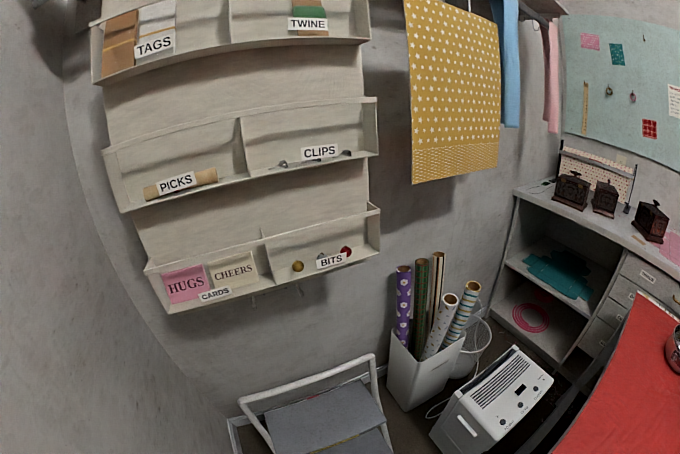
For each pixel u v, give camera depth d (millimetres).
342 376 1092
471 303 729
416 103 469
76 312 302
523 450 542
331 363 1012
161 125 309
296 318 829
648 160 642
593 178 927
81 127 358
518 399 559
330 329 918
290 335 850
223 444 719
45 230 256
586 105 915
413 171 528
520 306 1376
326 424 635
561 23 828
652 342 291
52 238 275
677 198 489
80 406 198
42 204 252
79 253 364
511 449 686
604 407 245
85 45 279
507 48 478
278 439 584
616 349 351
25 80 150
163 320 627
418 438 870
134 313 552
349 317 933
